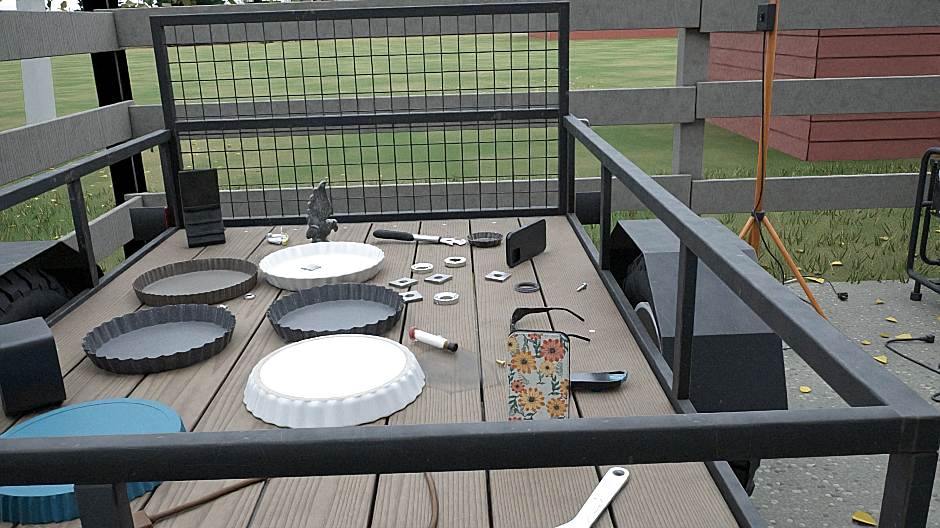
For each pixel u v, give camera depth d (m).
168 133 2.268
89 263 1.785
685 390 1.188
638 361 1.359
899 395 0.580
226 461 0.549
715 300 1.408
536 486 1.006
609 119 3.067
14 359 1.193
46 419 1.146
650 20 2.956
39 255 1.787
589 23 2.956
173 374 1.367
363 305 1.668
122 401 1.194
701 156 3.143
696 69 3.039
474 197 3.152
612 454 0.553
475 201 3.157
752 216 2.594
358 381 1.226
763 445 0.553
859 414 0.555
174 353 1.452
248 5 2.913
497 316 1.586
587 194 2.310
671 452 0.553
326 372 1.262
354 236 2.216
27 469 0.548
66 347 1.498
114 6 2.982
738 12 2.953
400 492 1.002
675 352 1.191
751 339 1.363
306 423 1.163
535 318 1.569
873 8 2.956
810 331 0.701
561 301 1.657
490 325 1.540
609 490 0.979
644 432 0.548
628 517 0.937
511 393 1.093
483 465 0.554
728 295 1.414
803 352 0.709
